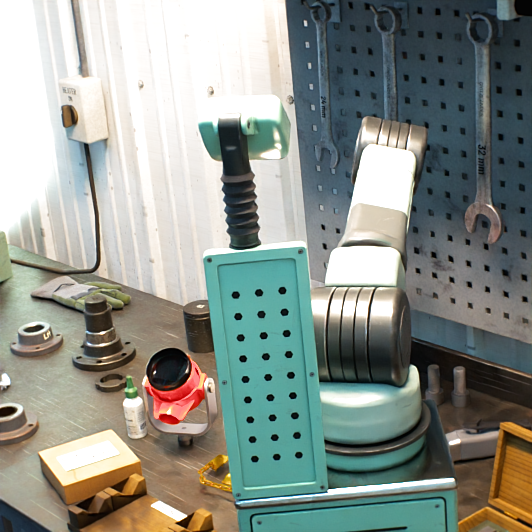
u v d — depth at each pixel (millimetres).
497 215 1889
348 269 1479
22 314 2760
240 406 1371
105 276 3004
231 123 1258
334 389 1432
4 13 2979
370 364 1403
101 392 2352
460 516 1764
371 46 2041
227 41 2400
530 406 2034
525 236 2007
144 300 2765
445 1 1895
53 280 2874
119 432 2109
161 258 2809
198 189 2623
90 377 2419
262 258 1304
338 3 2061
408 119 2033
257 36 2332
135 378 2395
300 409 1372
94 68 2764
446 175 2092
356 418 1419
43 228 3133
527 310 1973
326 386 1435
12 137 3139
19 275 2997
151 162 2719
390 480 1418
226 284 1318
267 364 1352
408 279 2153
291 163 2375
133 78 2657
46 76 2927
